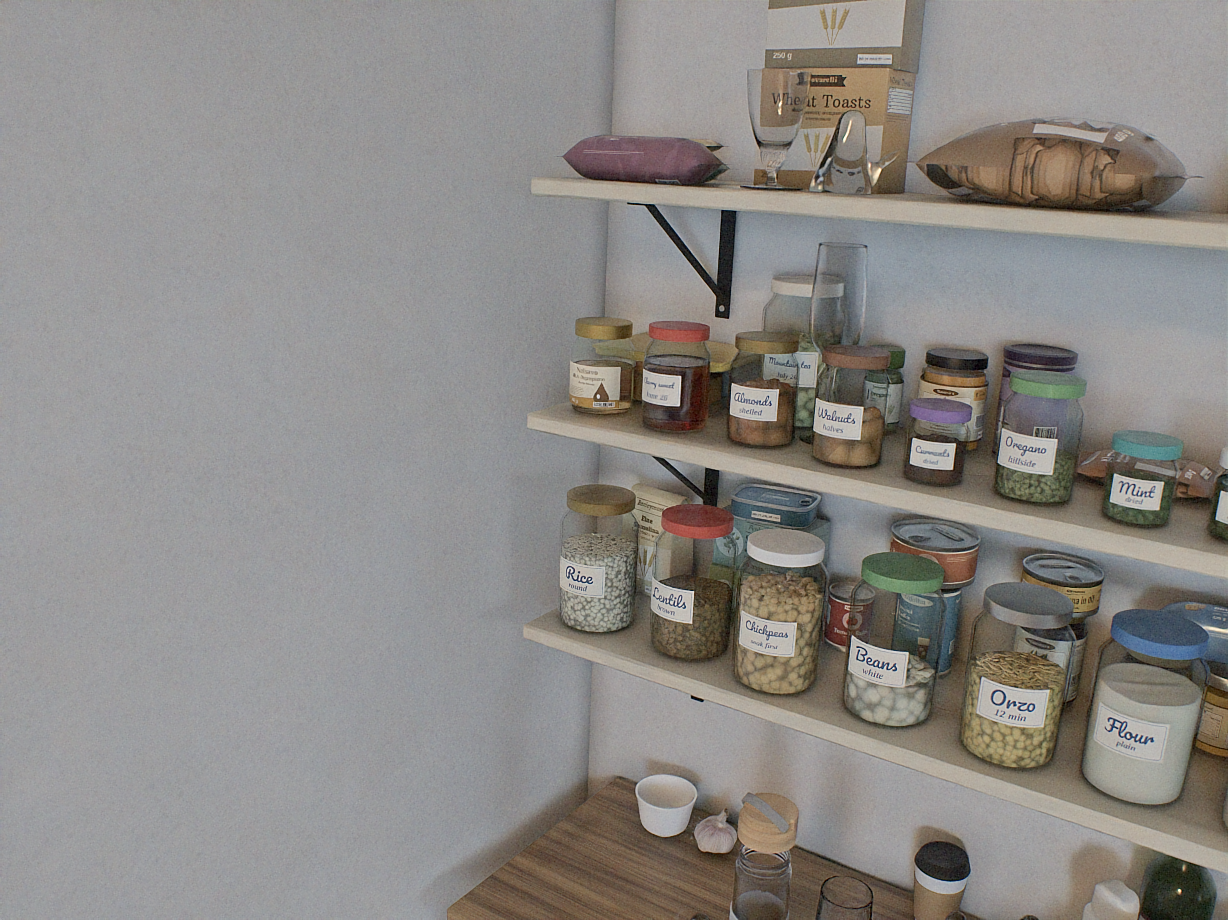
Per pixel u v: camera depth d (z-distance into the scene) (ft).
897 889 4.764
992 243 4.024
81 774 3.219
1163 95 3.618
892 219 3.366
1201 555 3.076
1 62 2.666
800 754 4.942
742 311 4.645
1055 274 3.925
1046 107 3.825
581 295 4.857
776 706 3.980
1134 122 3.683
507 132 4.255
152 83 3.006
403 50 3.738
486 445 4.504
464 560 4.523
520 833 5.252
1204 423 3.756
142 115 3.000
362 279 3.780
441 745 4.622
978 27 3.893
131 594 3.252
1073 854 4.331
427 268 4.032
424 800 4.594
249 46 3.238
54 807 3.163
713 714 5.162
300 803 3.995
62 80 2.799
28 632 3.002
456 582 4.506
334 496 3.859
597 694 5.533
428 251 4.020
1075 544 3.264
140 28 2.947
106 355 3.046
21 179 2.761
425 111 3.877
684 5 4.500
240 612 3.606
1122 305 3.823
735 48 4.417
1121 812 3.401
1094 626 4.105
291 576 3.762
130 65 2.944
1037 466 3.379
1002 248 4.008
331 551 3.896
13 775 3.039
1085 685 4.169
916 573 3.779
